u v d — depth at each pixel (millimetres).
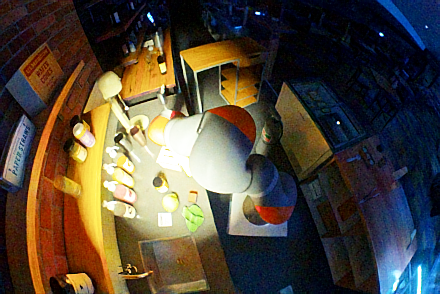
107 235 704
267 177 451
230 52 1689
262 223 883
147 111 1323
